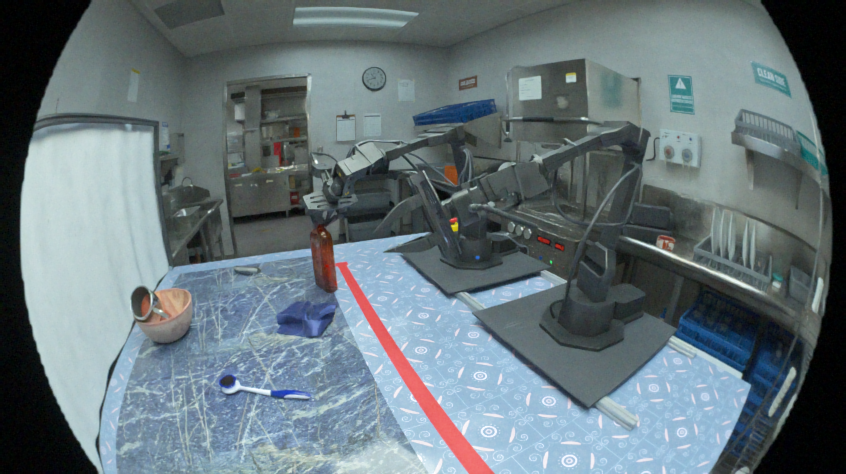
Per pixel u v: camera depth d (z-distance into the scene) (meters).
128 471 0.143
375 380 0.557
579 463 0.334
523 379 0.547
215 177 3.091
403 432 0.433
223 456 0.317
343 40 3.281
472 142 3.631
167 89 2.111
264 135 7.216
